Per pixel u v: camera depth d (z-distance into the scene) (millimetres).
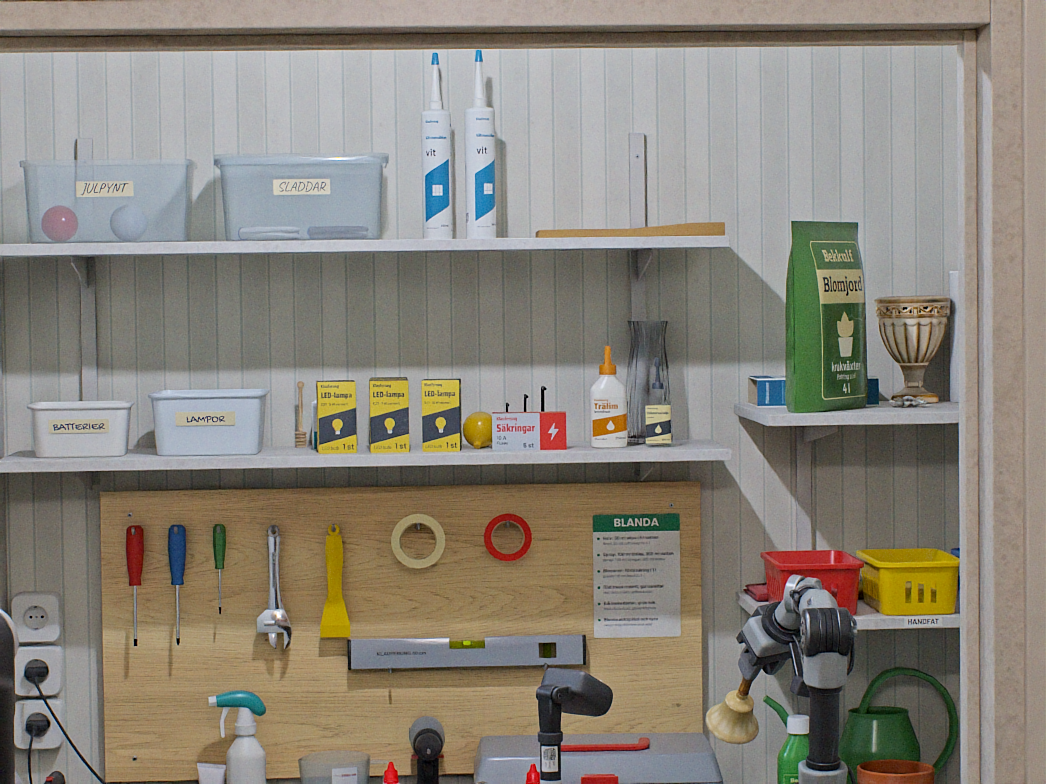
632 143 4128
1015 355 2146
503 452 3890
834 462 4184
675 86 4142
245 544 4104
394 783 3842
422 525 4119
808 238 3833
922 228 4176
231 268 4113
